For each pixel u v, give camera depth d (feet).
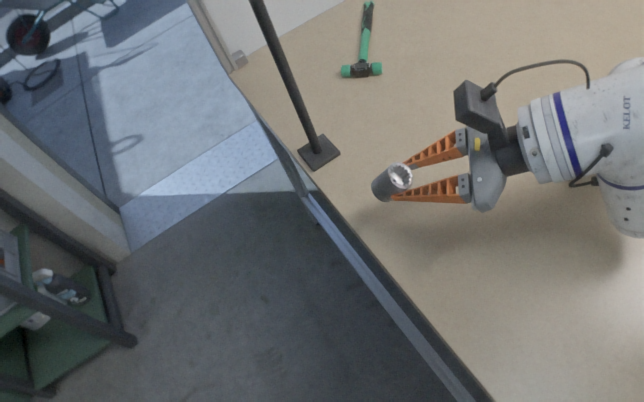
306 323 4.541
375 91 2.679
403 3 3.175
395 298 4.486
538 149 1.340
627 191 1.357
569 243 1.852
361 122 2.554
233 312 4.795
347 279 4.732
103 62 8.866
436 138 2.364
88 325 4.000
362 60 2.772
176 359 4.597
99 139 7.249
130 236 5.767
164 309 5.003
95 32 9.940
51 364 4.363
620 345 1.547
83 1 11.021
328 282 4.761
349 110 2.633
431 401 3.813
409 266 1.977
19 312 3.433
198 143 6.534
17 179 3.903
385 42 2.940
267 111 2.795
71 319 3.795
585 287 1.722
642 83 1.137
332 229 4.344
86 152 7.134
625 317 1.604
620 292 1.667
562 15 2.738
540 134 1.325
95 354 4.831
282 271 4.965
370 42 2.976
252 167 5.973
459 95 1.338
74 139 7.463
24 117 8.506
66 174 4.998
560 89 2.369
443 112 2.460
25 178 3.954
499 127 1.361
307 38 3.169
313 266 4.915
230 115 6.733
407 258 2.002
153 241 5.640
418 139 2.388
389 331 4.298
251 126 6.451
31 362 4.428
